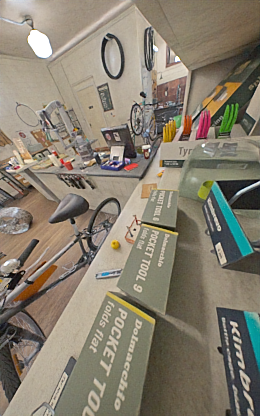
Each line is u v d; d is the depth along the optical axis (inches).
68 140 182.23
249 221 7.56
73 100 160.71
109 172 45.92
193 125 19.98
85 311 16.95
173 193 8.26
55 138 164.08
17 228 82.03
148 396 3.89
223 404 3.54
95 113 162.63
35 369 13.89
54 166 68.85
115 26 98.99
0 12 71.56
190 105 27.73
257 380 2.09
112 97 139.65
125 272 5.09
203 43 8.50
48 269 27.61
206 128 10.83
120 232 26.03
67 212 25.61
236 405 2.50
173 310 5.28
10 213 72.30
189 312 5.12
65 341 15.09
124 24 96.42
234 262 3.87
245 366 2.39
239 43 11.93
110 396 2.99
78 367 3.44
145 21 107.01
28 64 126.00
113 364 3.35
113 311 4.21
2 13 72.46
